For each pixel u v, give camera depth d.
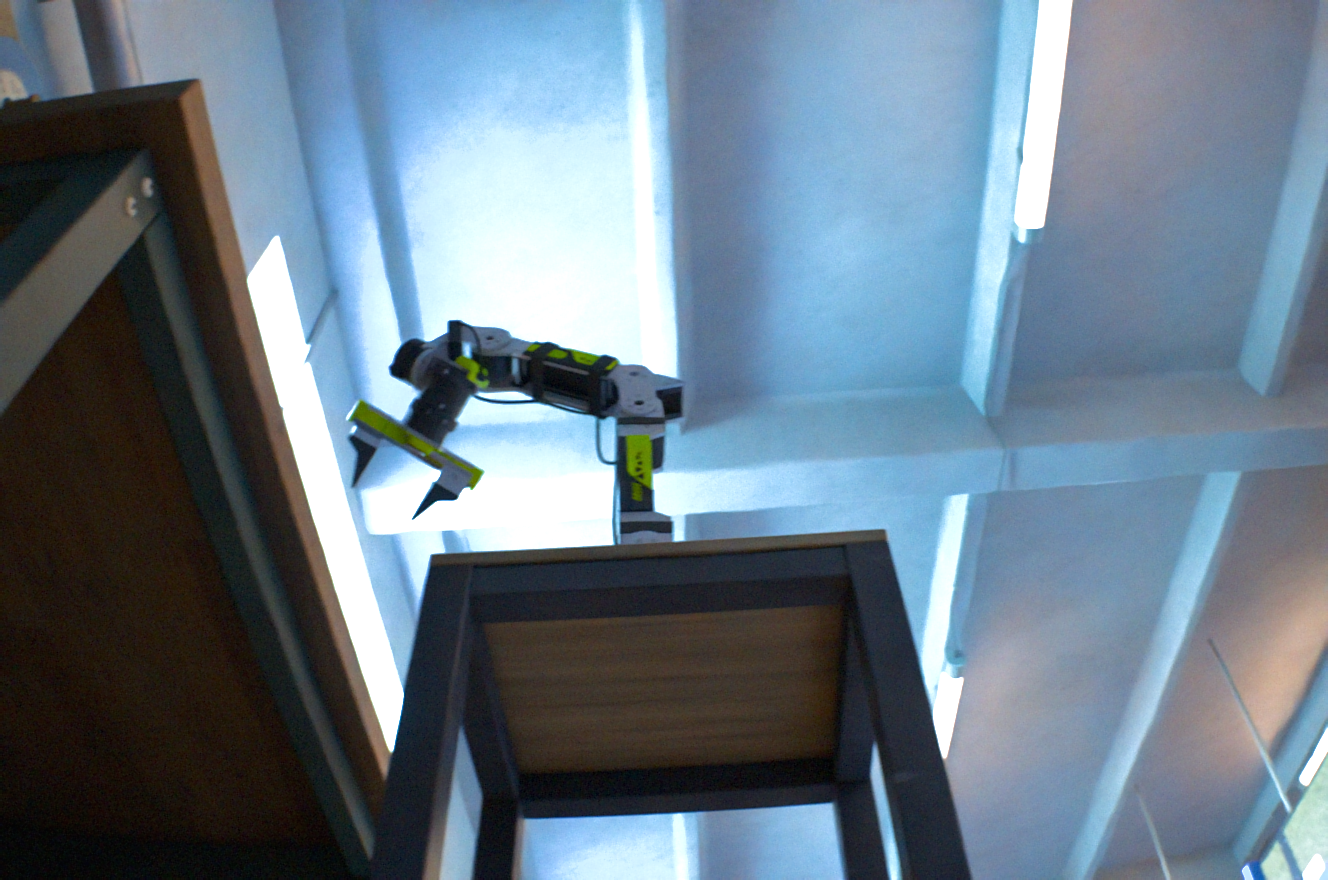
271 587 0.870
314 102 2.638
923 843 0.681
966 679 4.240
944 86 2.828
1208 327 3.329
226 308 0.743
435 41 2.676
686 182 2.950
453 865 4.046
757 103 2.831
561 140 2.858
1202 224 3.108
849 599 0.903
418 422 1.383
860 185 2.986
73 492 0.836
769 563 0.908
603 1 2.647
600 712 1.040
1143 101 2.871
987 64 2.795
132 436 0.805
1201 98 2.869
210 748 1.032
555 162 2.894
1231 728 4.627
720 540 0.931
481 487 3.134
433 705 0.796
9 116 0.659
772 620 0.972
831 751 1.088
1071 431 3.227
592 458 3.199
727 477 3.170
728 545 0.925
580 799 1.064
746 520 3.672
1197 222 3.104
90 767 1.056
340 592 3.222
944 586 3.830
